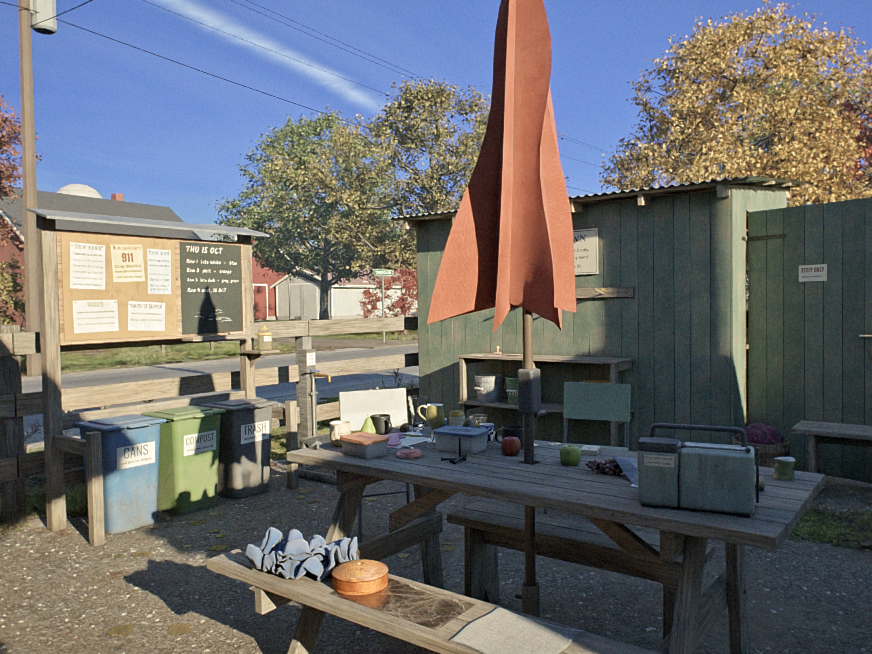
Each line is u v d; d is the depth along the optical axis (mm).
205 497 4572
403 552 3712
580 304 5913
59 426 4186
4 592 3273
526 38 2400
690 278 5352
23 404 4269
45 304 4118
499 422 6448
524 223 2382
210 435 4575
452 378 6756
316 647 2696
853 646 2634
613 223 5710
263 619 2945
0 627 2912
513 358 5902
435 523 3067
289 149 39933
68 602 3149
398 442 2836
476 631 1896
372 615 2008
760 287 5400
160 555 3728
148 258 4630
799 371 5182
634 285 5622
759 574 3336
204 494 4564
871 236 4762
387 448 2798
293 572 2278
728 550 2265
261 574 2329
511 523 2822
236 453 4766
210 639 2776
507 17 2478
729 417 5216
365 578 2153
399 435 2994
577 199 5693
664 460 1917
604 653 1769
